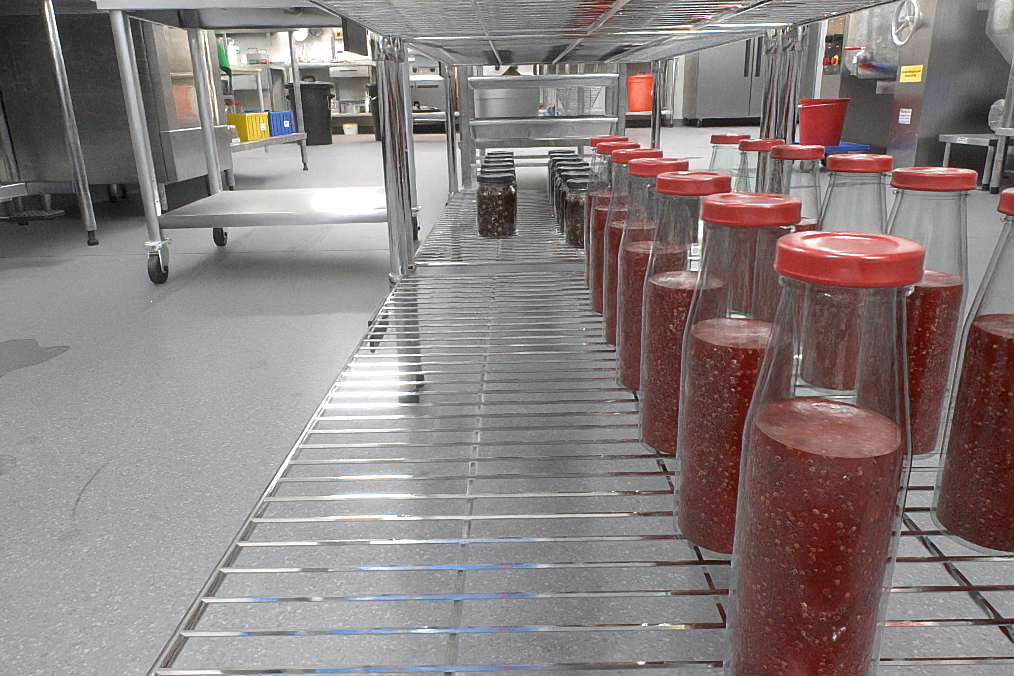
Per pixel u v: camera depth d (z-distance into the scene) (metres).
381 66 0.937
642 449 0.933
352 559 0.724
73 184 2.326
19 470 0.917
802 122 4.068
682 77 9.887
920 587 0.361
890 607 0.639
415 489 0.850
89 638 0.624
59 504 0.836
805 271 0.234
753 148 0.748
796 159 0.645
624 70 2.354
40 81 2.754
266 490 0.465
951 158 3.427
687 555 0.718
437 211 2.934
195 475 0.894
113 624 0.641
